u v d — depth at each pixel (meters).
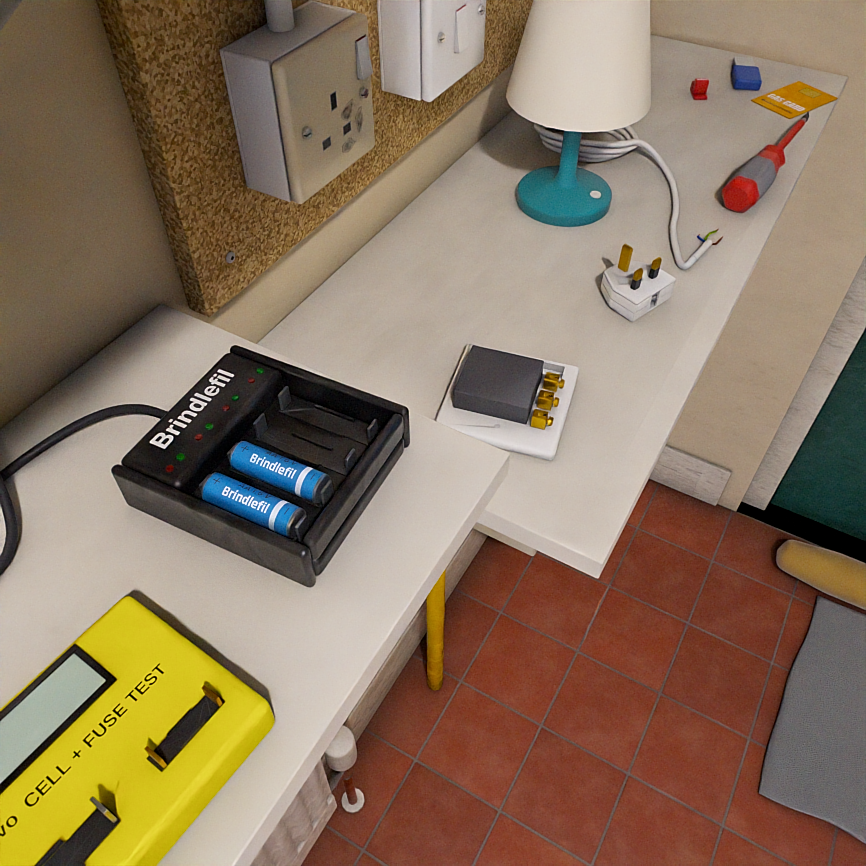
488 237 0.694
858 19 0.923
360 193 0.650
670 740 1.265
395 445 0.389
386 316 0.621
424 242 0.689
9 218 0.378
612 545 0.478
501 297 0.637
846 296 1.187
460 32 0.564
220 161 0.465
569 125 0.618
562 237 0.694
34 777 0.278
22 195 0.379
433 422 0.423
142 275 0.469
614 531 0.483
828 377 1.295
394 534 0.374
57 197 0.397
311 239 0.613
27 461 0.399
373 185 0.663
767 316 1.245
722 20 0.998
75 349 0.445
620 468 0.517
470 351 0.549
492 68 0.737
